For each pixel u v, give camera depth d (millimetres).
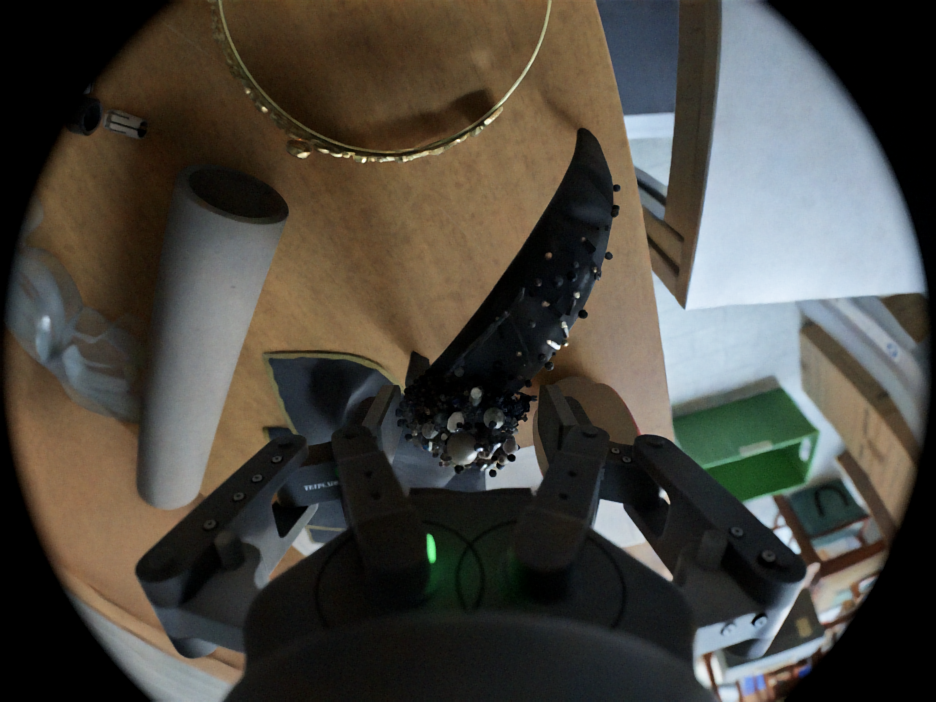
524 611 67
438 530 86
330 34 158
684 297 243
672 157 238
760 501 1649
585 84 168
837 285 231
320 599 69
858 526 1435
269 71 166
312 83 170
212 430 265
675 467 105
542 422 160
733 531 81
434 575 74
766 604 70
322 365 265
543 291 134
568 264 135
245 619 67
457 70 167
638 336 248
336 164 192
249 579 80
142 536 325
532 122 179
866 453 938
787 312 1085
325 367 266
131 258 222
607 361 260
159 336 197
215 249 167
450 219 207
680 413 1330
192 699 299
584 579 73
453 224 209
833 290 233
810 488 1579
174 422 233
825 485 1533
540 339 140
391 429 148
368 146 187
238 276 182
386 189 199
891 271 222
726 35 158
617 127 179
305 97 173
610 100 172
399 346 257
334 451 114
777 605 69
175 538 80
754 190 201
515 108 176
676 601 67
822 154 186
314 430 296
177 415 230
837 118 173
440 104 175
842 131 176
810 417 1337
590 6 150
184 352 200
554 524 76
